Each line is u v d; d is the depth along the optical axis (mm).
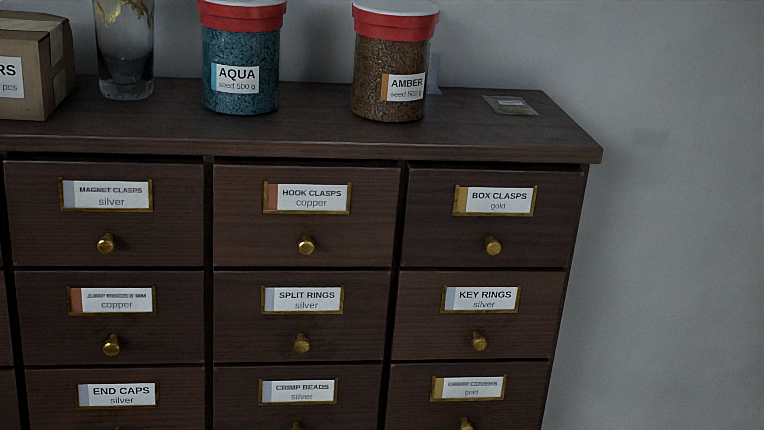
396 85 981
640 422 1450
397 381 1065
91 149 899
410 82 984
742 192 1295
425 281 1013
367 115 1004
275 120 981
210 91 983
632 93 1205
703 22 1176
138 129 921
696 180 1275
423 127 998
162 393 1026
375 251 988
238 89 968
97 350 990
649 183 1267
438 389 1078
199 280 972
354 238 977
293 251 973
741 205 1304
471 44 1144
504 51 1155
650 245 1310
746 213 1311
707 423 1472
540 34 1152
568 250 1022
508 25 1141
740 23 1184
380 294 1011
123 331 985
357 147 938
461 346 1057
